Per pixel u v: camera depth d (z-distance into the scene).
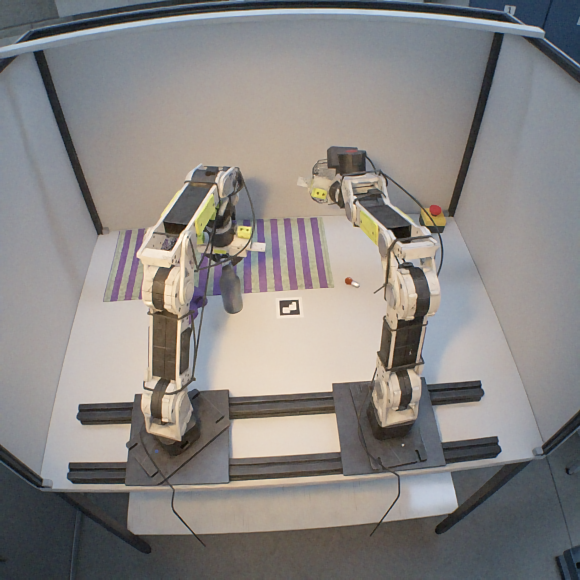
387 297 0.762
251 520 1.557
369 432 0.996
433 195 1.455
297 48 1.040
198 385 1.135
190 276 0.802
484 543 1.690
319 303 1.284
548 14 1.240
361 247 1.417
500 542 1.687
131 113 1.151
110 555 1.679
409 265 0.753
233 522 1.553
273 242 1.427
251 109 1.179
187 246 0.752
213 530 1.536
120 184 1.341
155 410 0.858
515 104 1.004
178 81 1.090
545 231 0.966
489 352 1.183
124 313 1.272
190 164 1.310
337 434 1.055
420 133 1.261
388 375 0.857
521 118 0.990
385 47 1.042
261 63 1.069
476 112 1.191
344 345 1.201
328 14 0.802
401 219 0.788
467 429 1.055
